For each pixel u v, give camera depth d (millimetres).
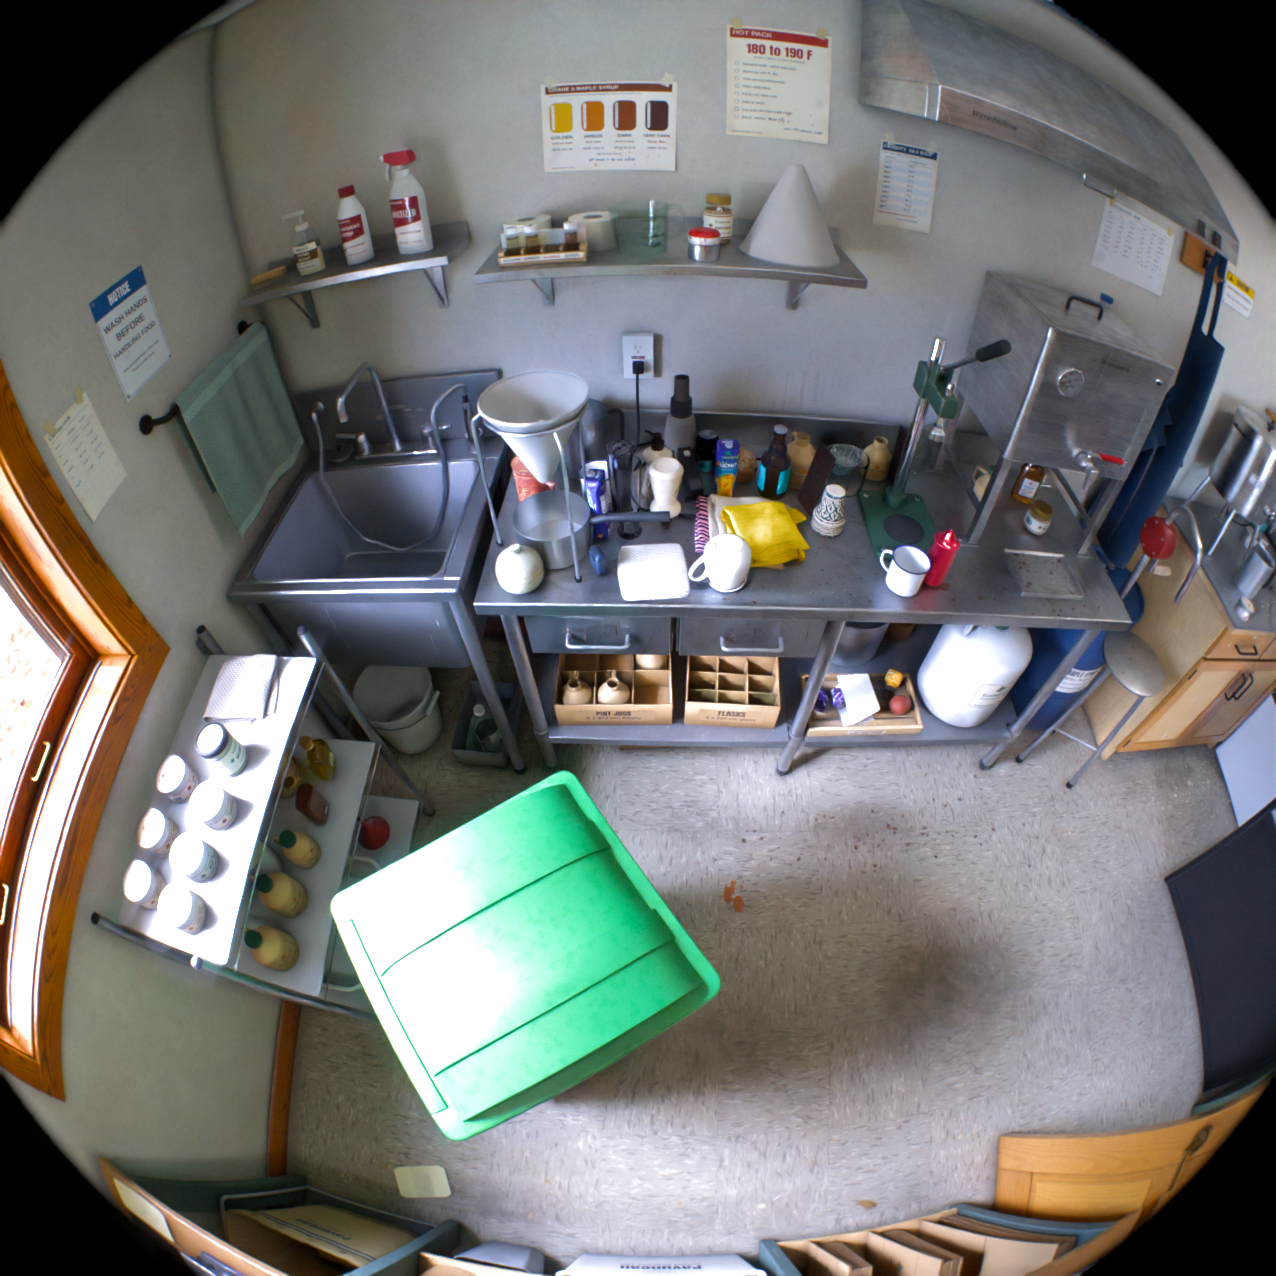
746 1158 1235
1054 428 1068
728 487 1422
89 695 908
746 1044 1443
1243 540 1421
